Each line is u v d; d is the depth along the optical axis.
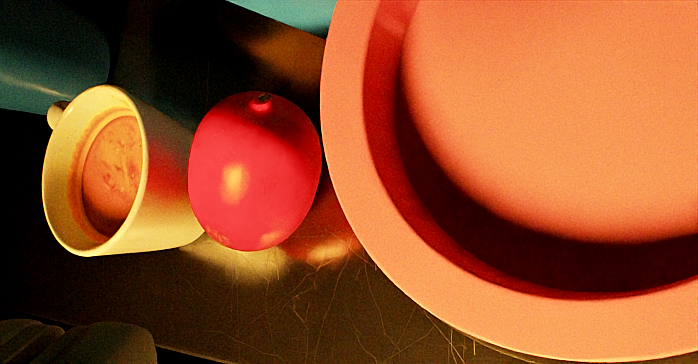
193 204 0.222
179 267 0.282
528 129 0.136
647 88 0.122
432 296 0.134
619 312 0.112
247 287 0.258
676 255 0.118
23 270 0.357
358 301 0.228
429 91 0.150
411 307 0.215
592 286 0.127
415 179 0.151
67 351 0.083
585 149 0.129
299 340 0.242
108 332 0.089
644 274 0.121
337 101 0.150
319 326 0.237
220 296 0.267
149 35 0.300
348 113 0.148
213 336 0.268
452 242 0.144
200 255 0.275
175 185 0.237
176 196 0.240
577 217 0.129
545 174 0.133
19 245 0.360
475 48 0.143
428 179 0.149
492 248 0.140
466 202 0.144
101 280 0.314
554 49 0.133
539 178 0.134
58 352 0.084
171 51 0.291
